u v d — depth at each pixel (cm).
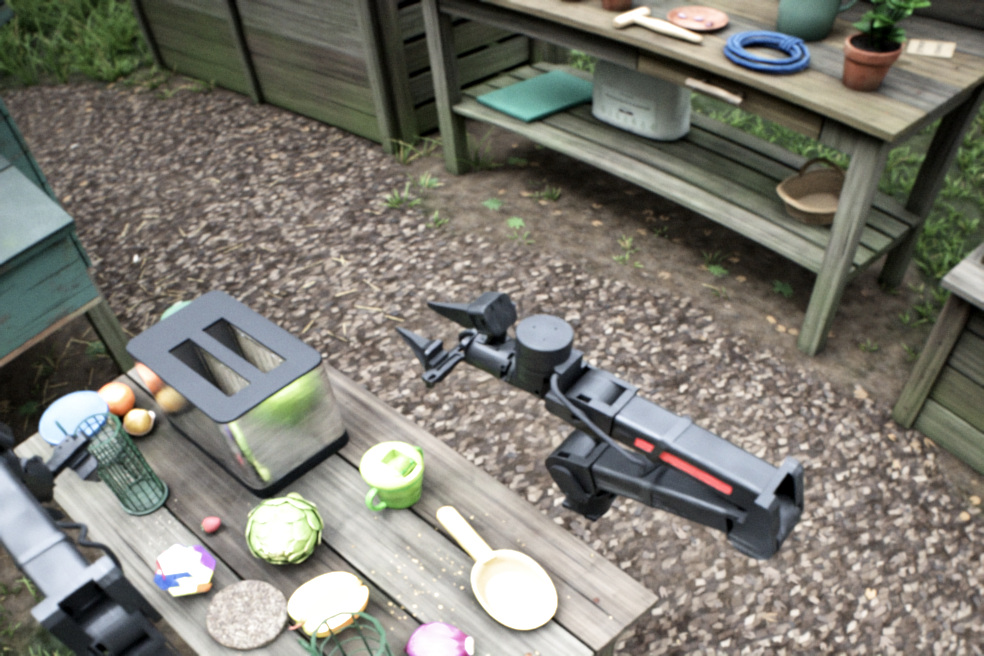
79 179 309.9
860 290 237.7
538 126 239.8
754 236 207.0
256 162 297.9
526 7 187.7
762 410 217.4
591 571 117.6
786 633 187.0
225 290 259.6
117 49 376.0
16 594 212.1
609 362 229.5
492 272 251.5
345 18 243.5
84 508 131.4
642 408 97.6
